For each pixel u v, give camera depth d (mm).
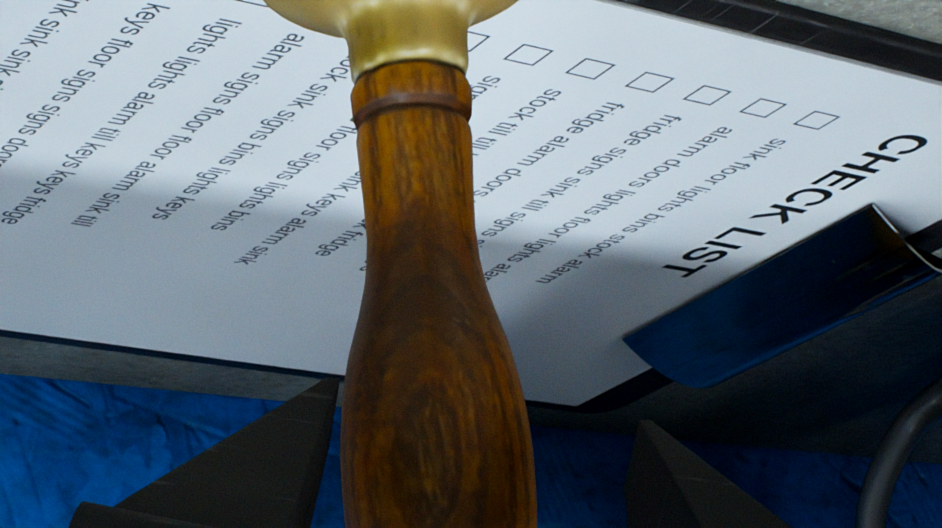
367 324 309
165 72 468
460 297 307
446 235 312
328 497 682
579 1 450
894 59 485
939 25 478
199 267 567
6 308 585
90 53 458
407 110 317
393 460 297
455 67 322
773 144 519
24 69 462
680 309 613
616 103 494
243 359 632
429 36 320
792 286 585
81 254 555
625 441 738
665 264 585
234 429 676
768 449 763
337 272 576
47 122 486
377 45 321
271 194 528
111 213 533
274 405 684
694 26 462
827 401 716
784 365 680
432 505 294
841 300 582
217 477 255
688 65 479
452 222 313
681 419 724
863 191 548
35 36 450
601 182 533
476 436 297
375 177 317
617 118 501
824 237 568
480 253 570
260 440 267
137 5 440
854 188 546
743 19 464
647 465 286
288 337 618
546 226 556
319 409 280
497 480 296
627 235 565
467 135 320
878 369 689
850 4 467
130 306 589
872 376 695
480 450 297
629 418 719
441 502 294
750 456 759
